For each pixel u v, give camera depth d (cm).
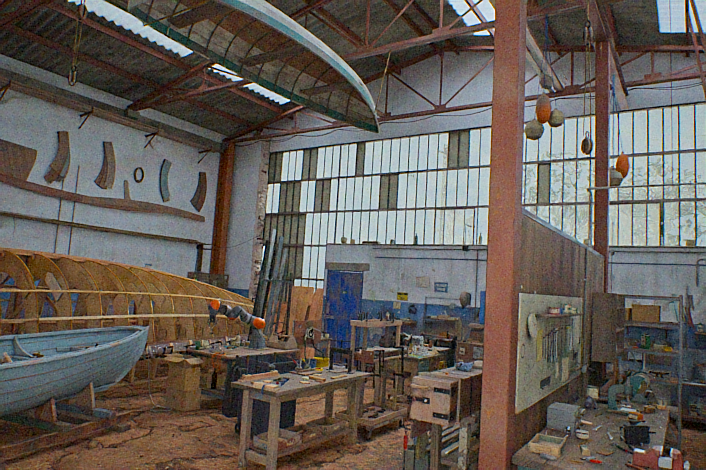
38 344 587.3
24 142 982.2
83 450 493.1
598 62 664.2
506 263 297.0
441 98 1056.3
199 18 567.4
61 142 1034.4
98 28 892.0
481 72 1057.8
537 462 284.2
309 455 522.7
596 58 666.1
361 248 1146.2
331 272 1184.1
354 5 926.2
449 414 323.1
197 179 1335.7
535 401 342.2
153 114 1224.7
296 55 720.5
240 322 970.5
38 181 1004.6
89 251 1092.6
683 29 796.7
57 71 1032.1
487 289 301.4
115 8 868.0
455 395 333.1
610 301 544.5
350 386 612.4
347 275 1161.7
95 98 1102.8
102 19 890.7
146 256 1209.3
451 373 364.1
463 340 935.7
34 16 856.9
